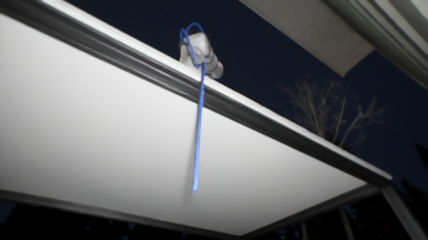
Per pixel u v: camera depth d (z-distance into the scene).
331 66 2.579
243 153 0.878
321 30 2.264
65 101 0.670
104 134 0.793
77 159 0.924
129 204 1.300
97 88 0.631
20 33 0.509
